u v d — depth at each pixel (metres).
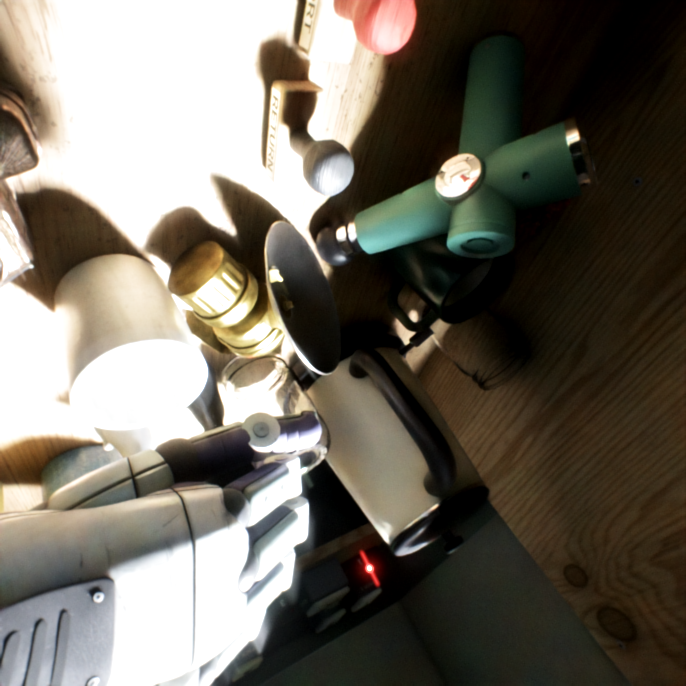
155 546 0.136
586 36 0.375
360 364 0.428
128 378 0.320
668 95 0.365
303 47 0.258
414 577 1.080
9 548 0.121
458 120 0.372
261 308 0.342
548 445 0.525
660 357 0.403
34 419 0.372
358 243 0.350
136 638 0.132
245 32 0.248
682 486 0.407
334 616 0.977
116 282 0.279
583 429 0.483
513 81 0.298
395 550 0.429
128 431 0.383
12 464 0.396
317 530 1.235
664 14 0.365
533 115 0.412
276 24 0.253
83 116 0.238
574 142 0.249
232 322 0.326
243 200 0.324
